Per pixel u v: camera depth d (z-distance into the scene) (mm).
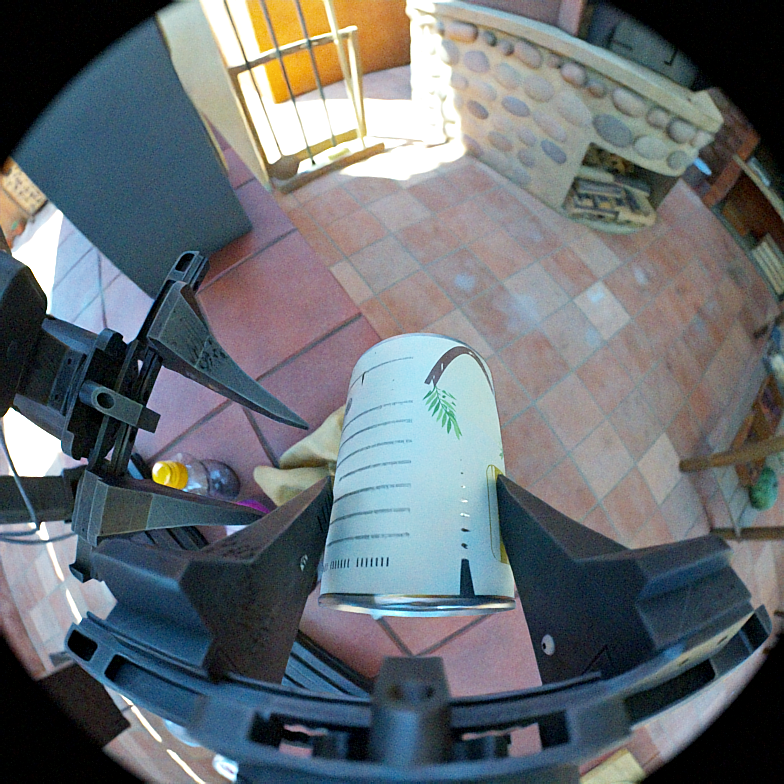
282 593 81
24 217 2291
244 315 539
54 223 2183
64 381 96
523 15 820
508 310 1579
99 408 103
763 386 1086
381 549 100
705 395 1428
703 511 1265
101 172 277
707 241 1735
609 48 726
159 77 215
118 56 141
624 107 857
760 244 1523
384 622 416
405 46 2150
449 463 116
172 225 454
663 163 1061
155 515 113
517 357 1517
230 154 678
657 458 1363
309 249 568
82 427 105
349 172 1877
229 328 535
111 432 122
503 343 1537
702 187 1946
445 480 112
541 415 1445
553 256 1661
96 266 612
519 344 1533
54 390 94
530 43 873
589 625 54
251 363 516
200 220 487
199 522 121
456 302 1596
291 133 2064
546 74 996
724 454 1005
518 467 1393
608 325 1549
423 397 132
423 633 407
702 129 750
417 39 1341
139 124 260
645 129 915
